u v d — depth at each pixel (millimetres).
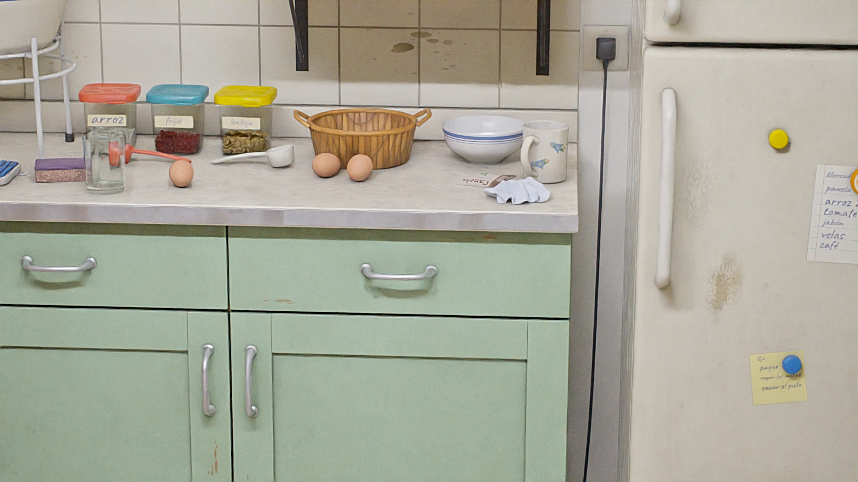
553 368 3531
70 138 3885
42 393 3614
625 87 3879
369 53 3888
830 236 3238
